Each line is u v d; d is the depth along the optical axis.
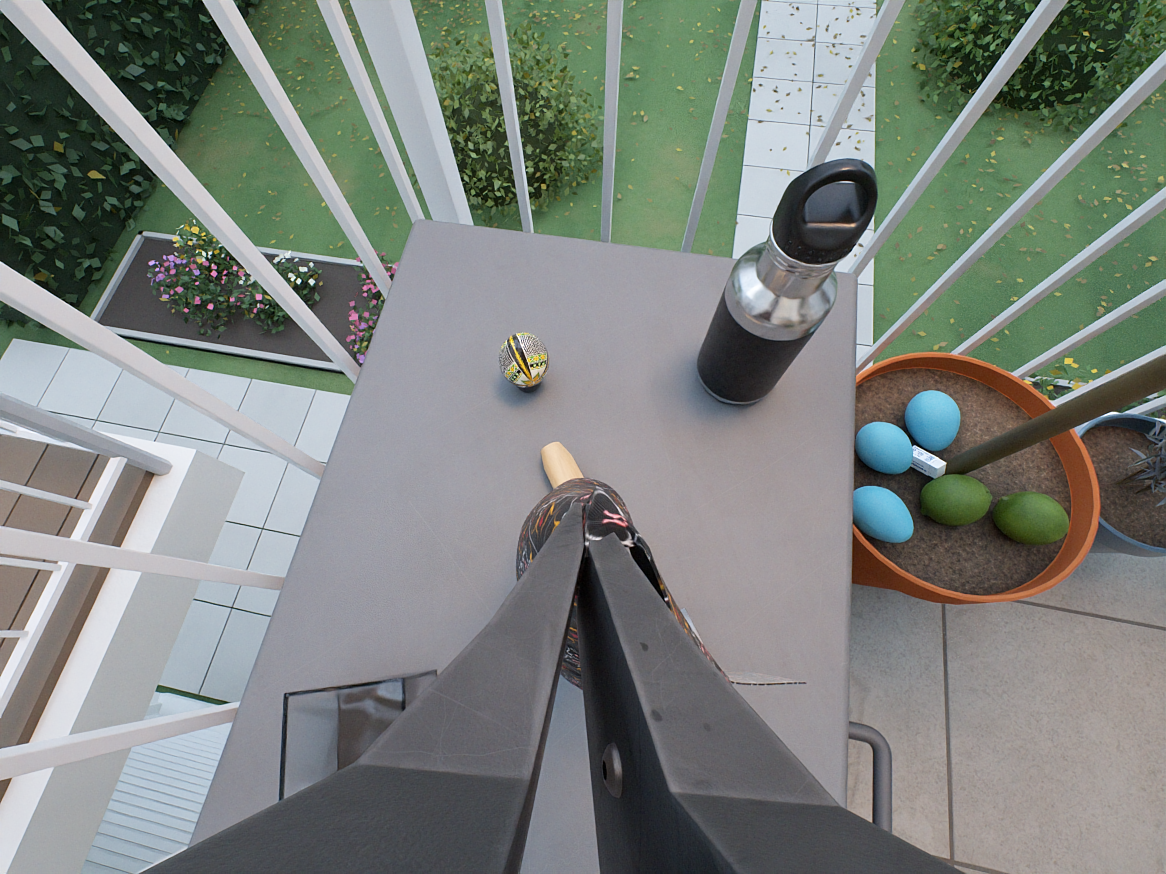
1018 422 0.711
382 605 0.418
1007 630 0.872
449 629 0.409
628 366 0.477
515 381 0.434
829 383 0.461
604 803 0.073
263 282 0.403
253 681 0.404
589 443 0.454
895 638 0.877
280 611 0.421
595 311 0.499
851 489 0.430
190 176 0.318
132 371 0.309
